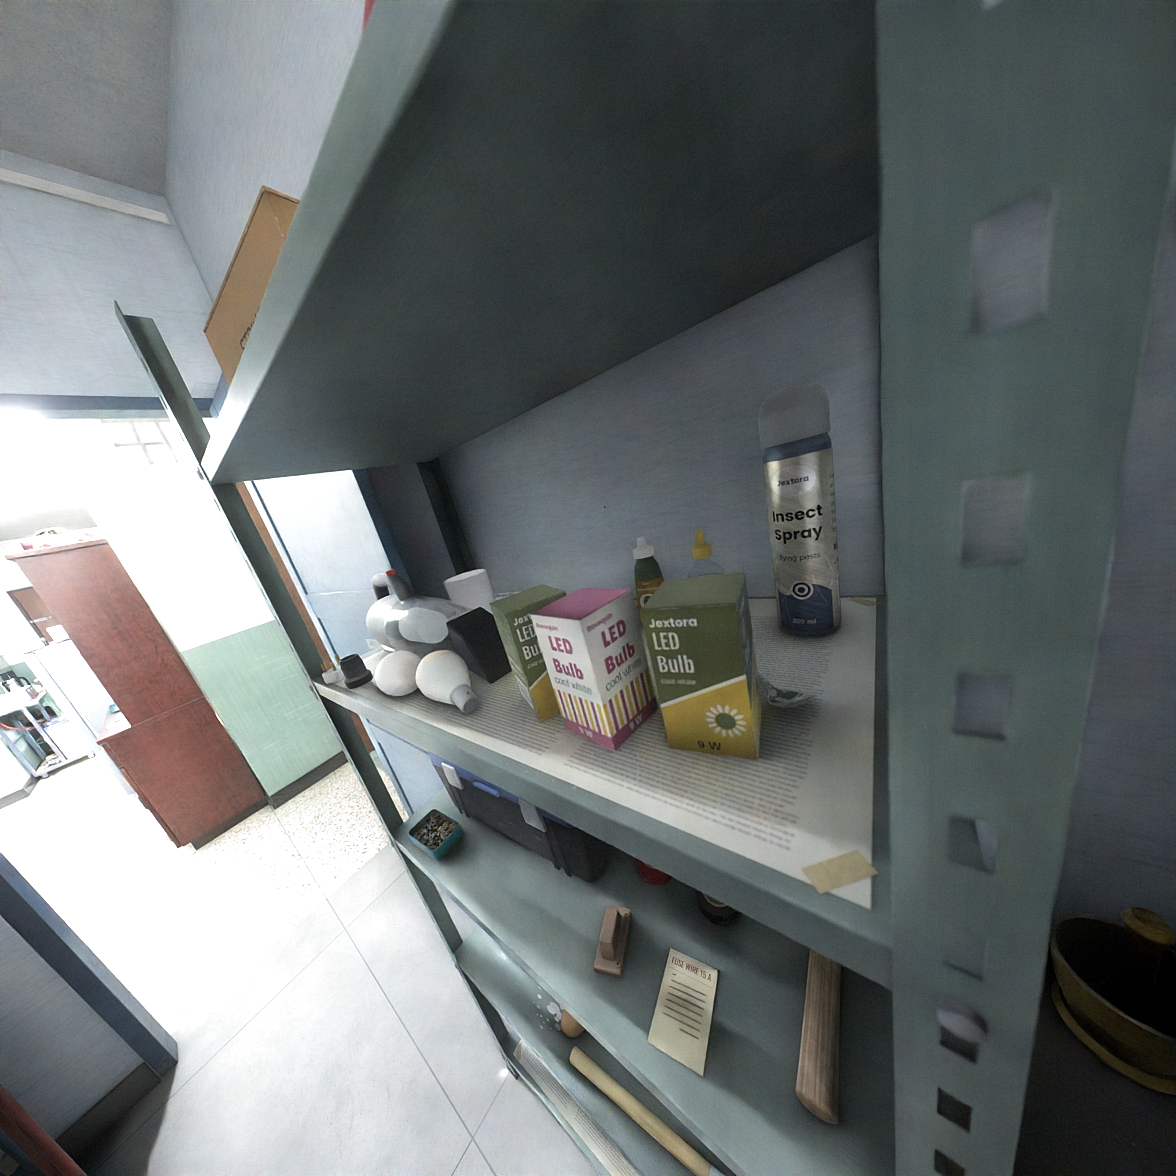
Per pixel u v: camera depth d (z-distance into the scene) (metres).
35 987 1.008
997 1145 0.146
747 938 0.461
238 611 2.246
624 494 0.598
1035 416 0.075
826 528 0.341
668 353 0.482
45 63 0.858
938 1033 0.143
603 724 0.286
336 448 0.554
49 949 1.025
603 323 0.367
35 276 1.023
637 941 0.487
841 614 0.406
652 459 0.548
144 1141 1.051
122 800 2.985
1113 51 0.057
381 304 0.248
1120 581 0.330
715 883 0.195
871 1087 0.336
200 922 1.699
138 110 0.981
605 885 0.565
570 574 0.738
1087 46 0.058
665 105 0.163
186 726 2.146
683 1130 0.568
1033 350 0.072
